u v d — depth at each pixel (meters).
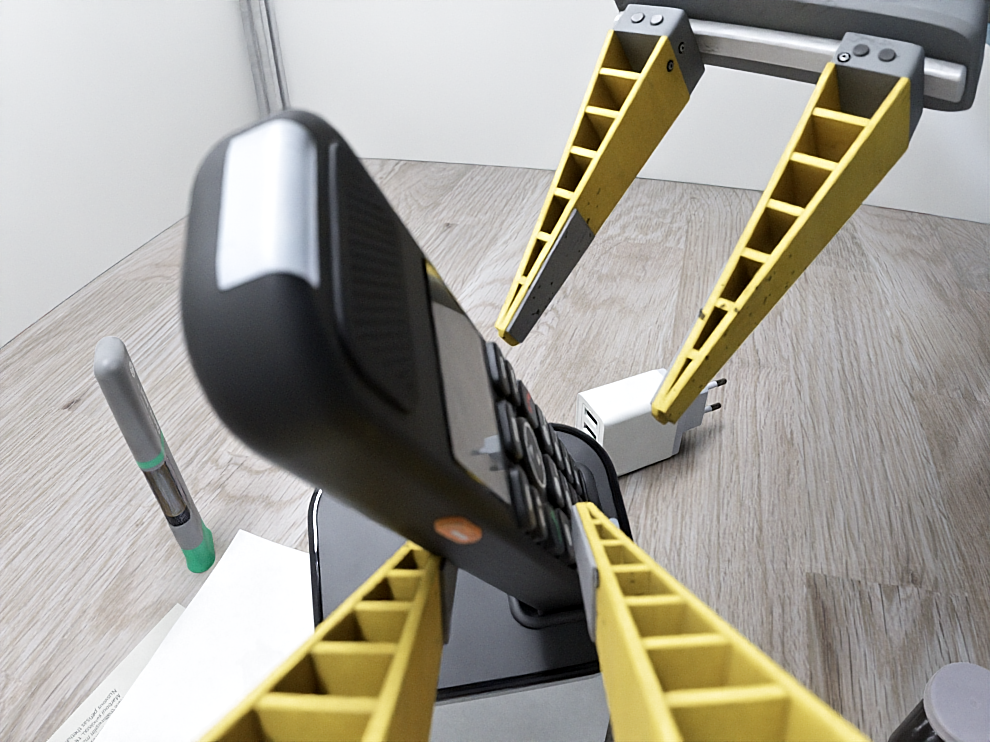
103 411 0.436
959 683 0.211
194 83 0.680
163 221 0.677
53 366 0.483
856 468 0.370
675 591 0.103
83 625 0.300
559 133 0.741
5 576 0.322
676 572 0.320
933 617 0.287
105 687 0.272
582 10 0.652
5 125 0.473
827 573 0.314
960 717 0.200
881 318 0.498
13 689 0.269
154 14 0.601
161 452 0.287
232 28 0.718
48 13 0.485
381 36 0.729
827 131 0.158
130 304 0.555
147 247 0.650
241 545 0.339
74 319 0.540
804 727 0.067
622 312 0.514
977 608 0.288
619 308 0.519
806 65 0.179
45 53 0.493
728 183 0.717
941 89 0.154
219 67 0.713
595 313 0.514
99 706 0.265
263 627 0.300
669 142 0.710
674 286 0.544
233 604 0.311
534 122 0.742
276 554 0.336
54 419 0.430
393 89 0.765
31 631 0.295
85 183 0.567
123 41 0.572
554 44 0.682
